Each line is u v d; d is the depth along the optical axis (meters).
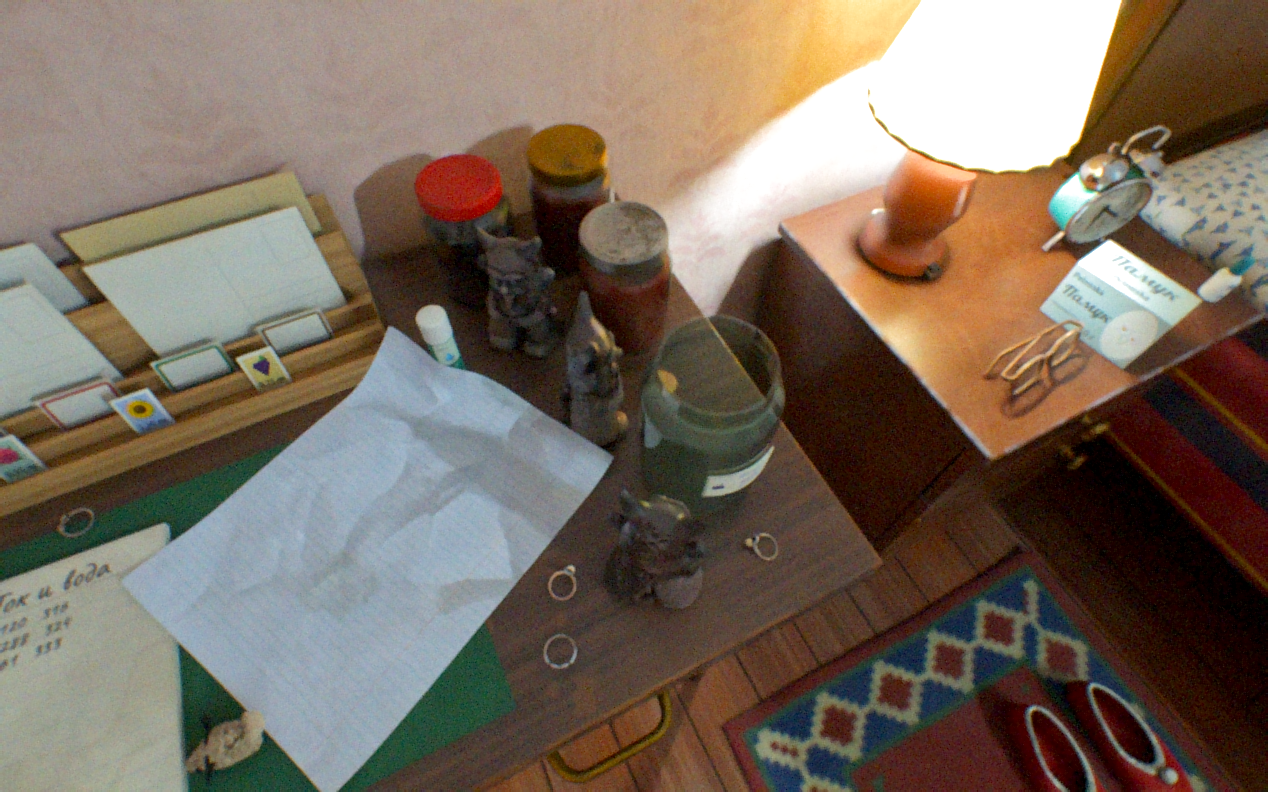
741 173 0.777
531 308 0.514
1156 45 0.863
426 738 0.393
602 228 0.480
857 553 0.461
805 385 0.980
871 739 1.065
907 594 1.200
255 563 0.450
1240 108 1.165
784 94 0.709
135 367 0.526
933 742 1.064
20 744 0.383
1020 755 1.045
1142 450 1.033
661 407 0.525
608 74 0.588
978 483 0.857
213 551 0.453
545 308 0.519
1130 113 0.981
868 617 1.177
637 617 0.434
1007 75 0.546
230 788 0.378
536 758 0.391
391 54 0.489
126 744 0.384
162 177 0.481
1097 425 0.779
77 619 0.422
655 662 0.419
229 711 0.400
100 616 0.424
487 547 0.459
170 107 0.449
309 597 0.437
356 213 0.579
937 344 0.740
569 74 0.570
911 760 1.049
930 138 0.603
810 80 0.711
